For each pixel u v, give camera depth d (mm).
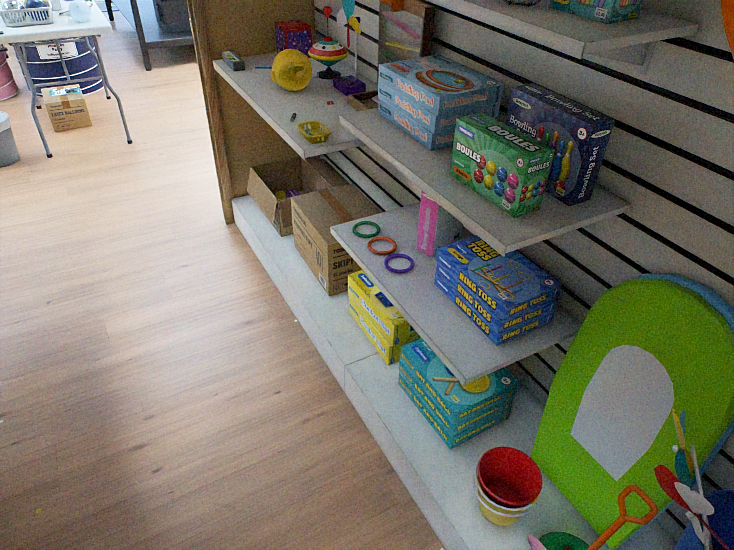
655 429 1276
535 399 1857
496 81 1515
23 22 3070
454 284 1579
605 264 1427
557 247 1563
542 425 1598
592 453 1453
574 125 1205
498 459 1533
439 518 1575
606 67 1260
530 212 1261
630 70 1210
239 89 2142
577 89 1348
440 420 1691
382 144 1529
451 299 1616
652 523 1528
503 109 1617
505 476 1563
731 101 1046
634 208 1301
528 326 1506
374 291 1972
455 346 1474
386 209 2441
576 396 1466
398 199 2316
